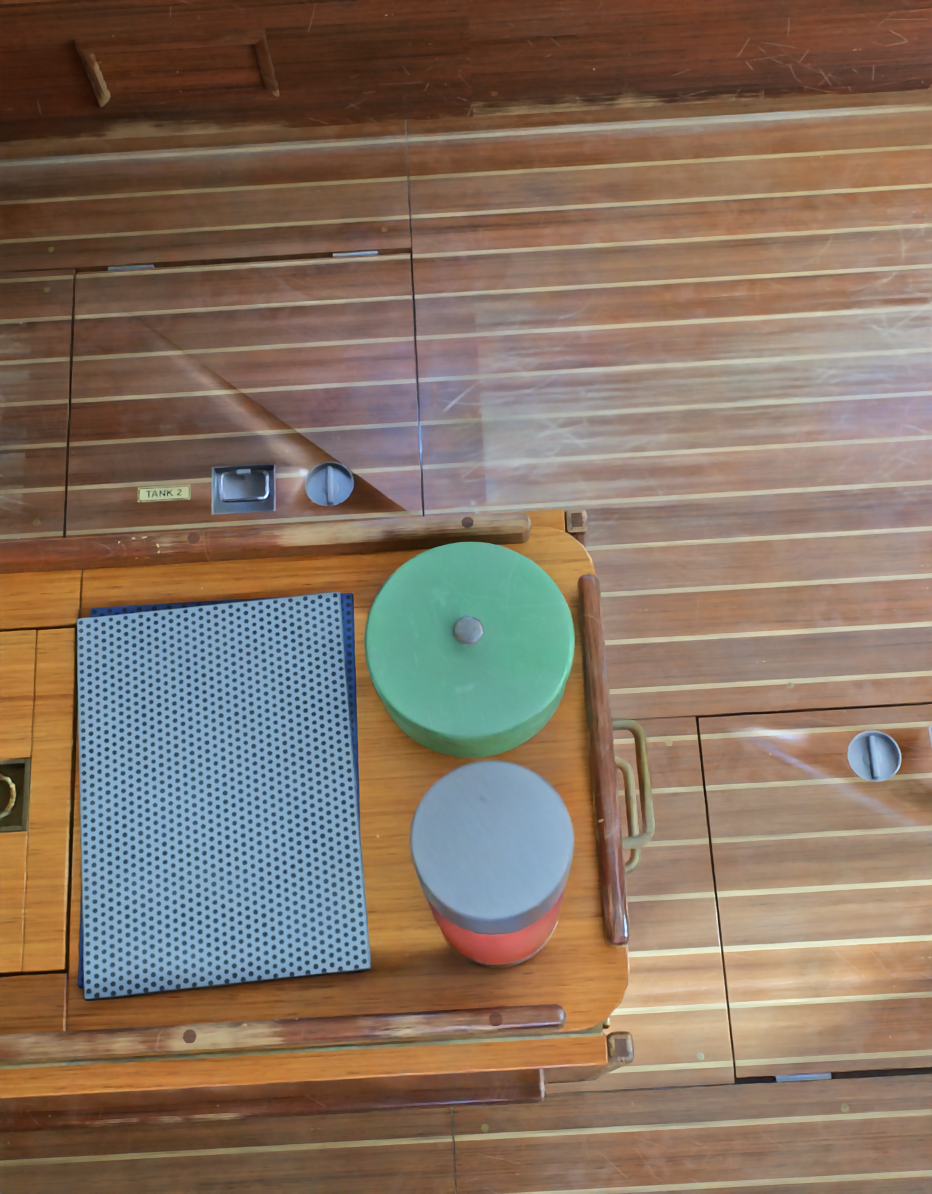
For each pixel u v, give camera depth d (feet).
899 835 5.725
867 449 6.258
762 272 6.550
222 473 6.308
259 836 3.389
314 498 6.301
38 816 3.441
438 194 6.727
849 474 6.223
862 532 6.136
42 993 3.309
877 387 6.351
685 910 5.652
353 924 3.318
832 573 6.081
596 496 6.221
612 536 6.160
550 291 6.547
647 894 5.676
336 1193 5.357
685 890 5.677
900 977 5.551
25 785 3.464
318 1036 3.160
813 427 6.298
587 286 6.550
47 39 6.223
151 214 6.733
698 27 6.362
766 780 5.809
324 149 6.822
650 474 6.247
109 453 6.348
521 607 3.339
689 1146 5.377
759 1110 5.410
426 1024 3.158
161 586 3.619
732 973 5.572
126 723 3.485
